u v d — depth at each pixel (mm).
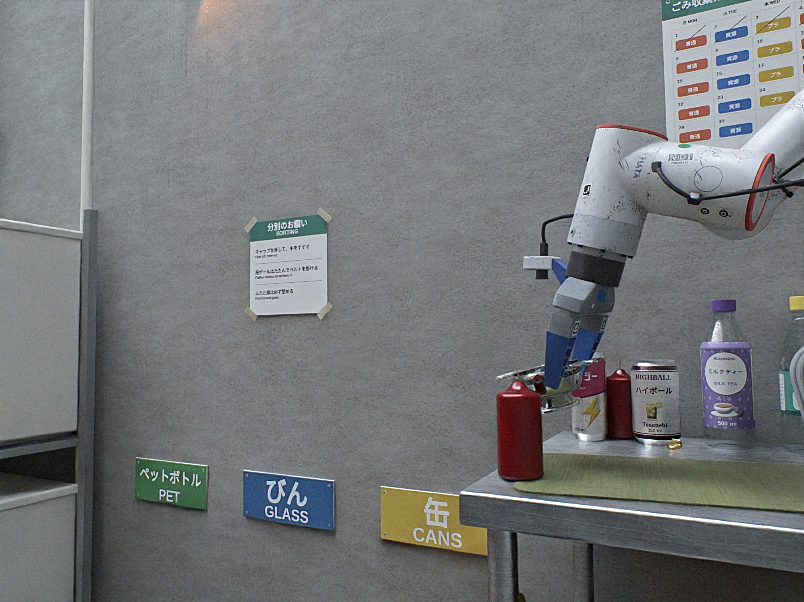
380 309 1224
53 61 1781
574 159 1057
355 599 1218
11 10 1896
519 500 602
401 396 1192
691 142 968
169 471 1469
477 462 1113
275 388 1339
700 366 950
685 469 709
